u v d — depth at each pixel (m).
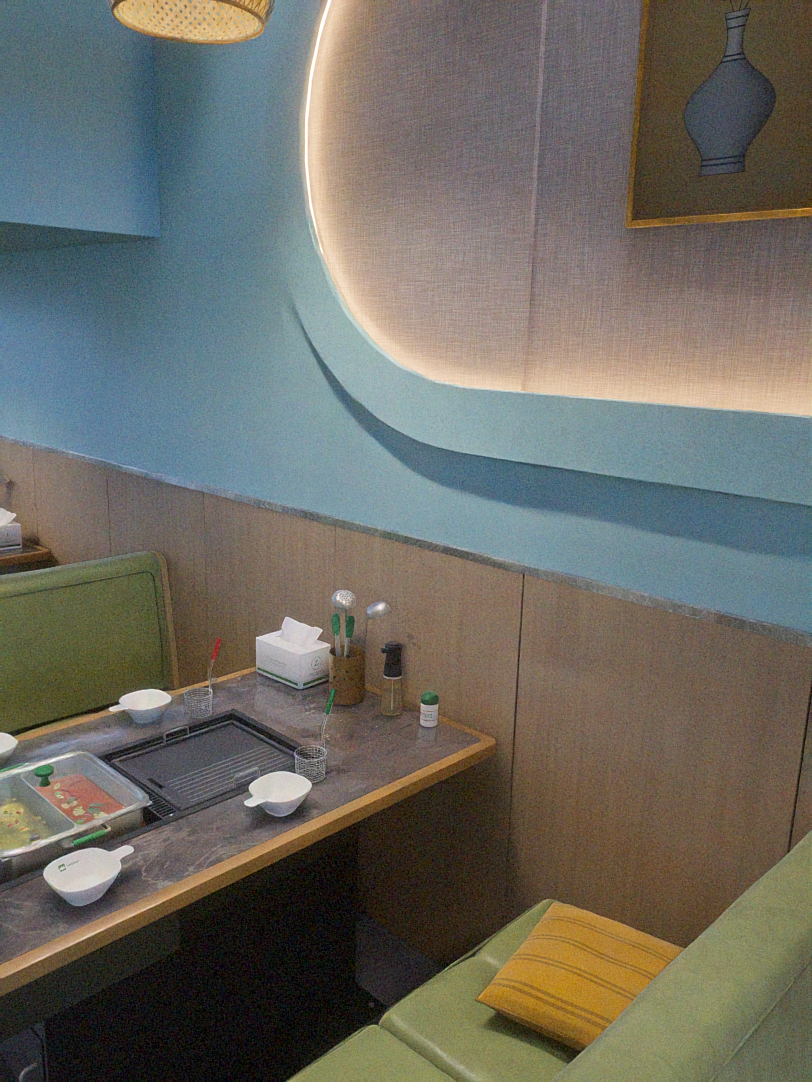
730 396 1.700
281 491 2.730
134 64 2.824
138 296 3.147
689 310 1.732
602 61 1.785
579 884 2.108
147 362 3.169
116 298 3.255
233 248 2.723
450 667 2.303
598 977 1.690
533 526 2.076
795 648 1.665
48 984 1.432
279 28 2.335
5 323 3.962
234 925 1.992
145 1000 1.852
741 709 1.758
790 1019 1.227
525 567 2.082
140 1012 1.848
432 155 2.103
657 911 1.965
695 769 1.848
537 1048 1.658
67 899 1.511
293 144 2.362
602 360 1.882
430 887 2.481
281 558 2.746
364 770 2.031
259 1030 2.109
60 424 3.723
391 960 2.516
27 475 3.982
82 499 3.636
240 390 2.803
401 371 2.204
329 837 2.044
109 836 1.748
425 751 2.132
